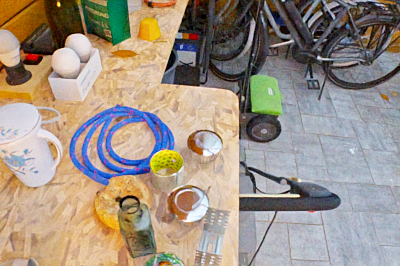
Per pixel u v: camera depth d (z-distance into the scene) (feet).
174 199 1.366
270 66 8.322
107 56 2.468
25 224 1.361
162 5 3.220
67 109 1.967
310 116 6.887
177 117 1.978
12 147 1.229
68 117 1.912
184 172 1.662
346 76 8.294
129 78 2.257
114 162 1.677
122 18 2.449
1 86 1.995
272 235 4.714
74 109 1.971
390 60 9.267
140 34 2.703
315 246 4.605
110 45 2.603
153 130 1.830
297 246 4.594
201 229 1.424
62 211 1.430
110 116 1.855
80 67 2.064
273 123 5.707
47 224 1.372
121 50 2.511
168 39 2.732
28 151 1.303
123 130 1.861
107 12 2.379
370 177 5.687
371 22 6.066
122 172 1.598
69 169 1.617
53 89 1.961
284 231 4.775
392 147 6.337
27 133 1.235
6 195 1.463
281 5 5.973
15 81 2.002
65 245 1.308
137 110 1.883
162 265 1.143
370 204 5.228
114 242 1.342
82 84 1.988
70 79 1.891
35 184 1.481
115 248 1.321
